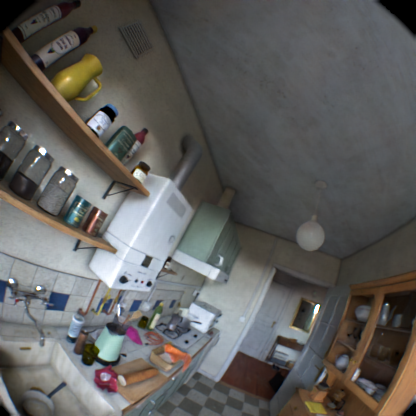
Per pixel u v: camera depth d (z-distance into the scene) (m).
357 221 1.290
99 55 0.419
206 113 1.123
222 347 2.128
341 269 2.067
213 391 1.598
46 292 0.545
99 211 0.623
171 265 1.579
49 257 0.555
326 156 0.944
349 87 0.481
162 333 1.299
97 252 0.773
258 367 2.786
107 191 0.762
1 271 0.336
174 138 1.063
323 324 1.660
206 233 1.546
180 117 1.030
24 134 0.272
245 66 0.673
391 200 0.834
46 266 0.545
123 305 1.041
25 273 0.443
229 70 0.733
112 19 0.338
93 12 0.251
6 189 0.261
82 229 0.594
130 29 0.434
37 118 0.352
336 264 2.171
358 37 0.243
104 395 0.372
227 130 1.199
